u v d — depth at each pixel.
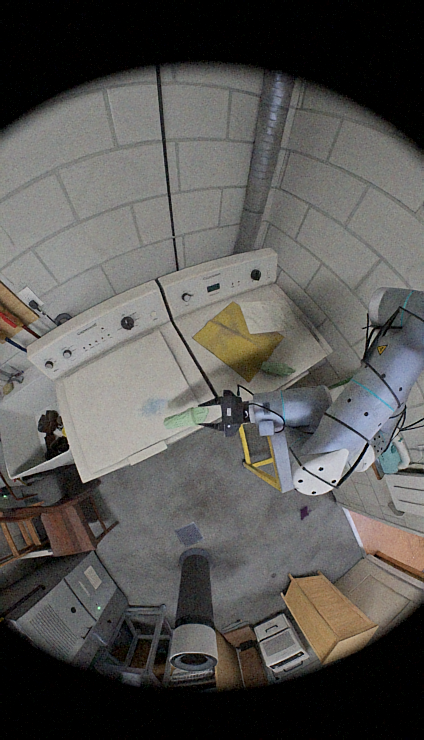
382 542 1.016
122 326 0.705
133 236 0.571
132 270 0.715
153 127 0.228
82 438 0.622
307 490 0.275
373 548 1.009
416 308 0.173
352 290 0.573
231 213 0.646
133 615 0.829
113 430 0.638
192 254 0.792
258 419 0.399
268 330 0.822
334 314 0.721
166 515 1.276
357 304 0.582
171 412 0.667
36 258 0.422
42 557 0.923
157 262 0.743
